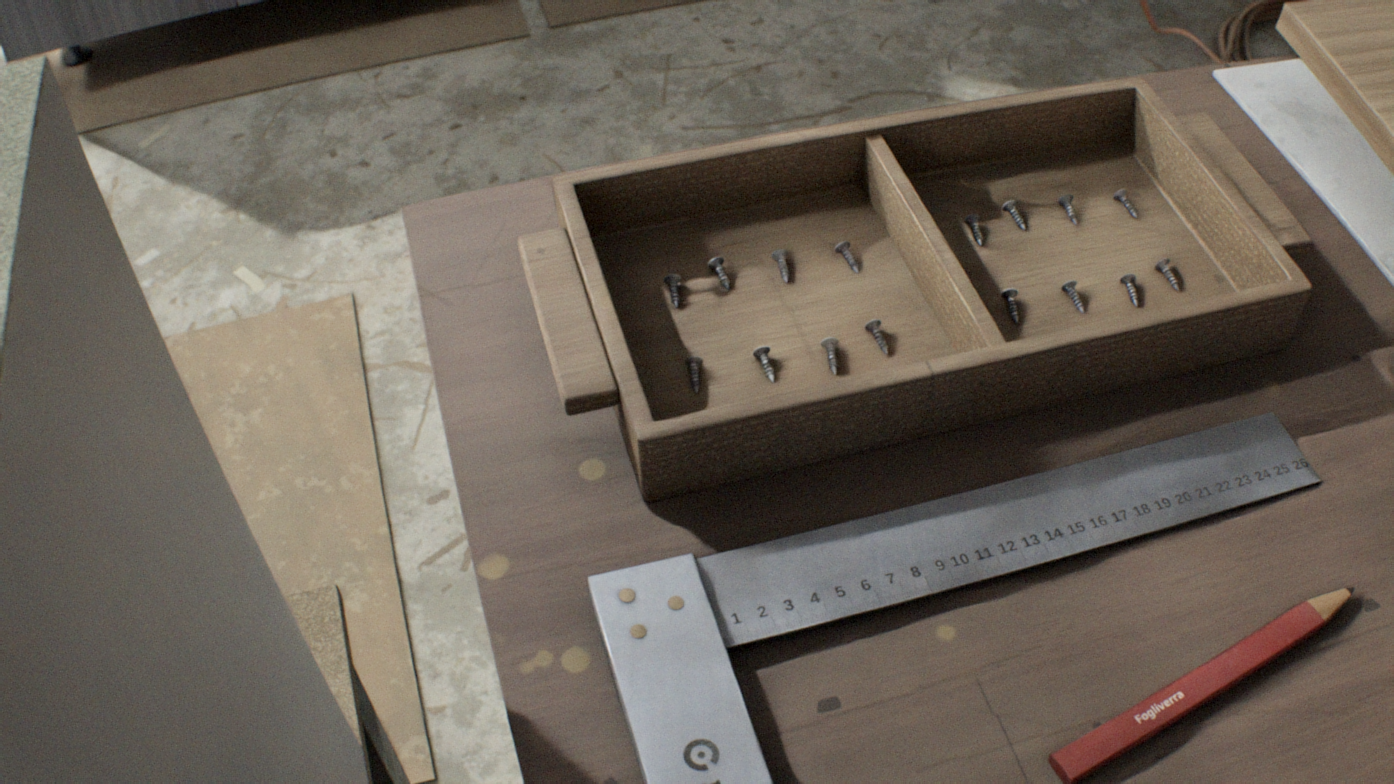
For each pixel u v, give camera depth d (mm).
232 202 1855
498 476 530
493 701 1346
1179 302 588
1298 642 473
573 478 529
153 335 476
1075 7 2187
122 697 338
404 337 1677
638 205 606
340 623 829
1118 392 559
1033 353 521
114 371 409
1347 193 643
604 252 607
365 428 1574
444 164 1902
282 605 627
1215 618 486
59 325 356
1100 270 601
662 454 501
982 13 2166
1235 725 456
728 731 445
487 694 1351
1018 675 472
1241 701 463
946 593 495
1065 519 511
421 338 1676
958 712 462
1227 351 563
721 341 571
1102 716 460
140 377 443
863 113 1978
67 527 326
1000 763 449
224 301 1723
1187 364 561
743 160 604
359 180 1881
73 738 290
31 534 296
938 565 496
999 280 596
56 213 373
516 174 1885
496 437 543
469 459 535
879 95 2008
